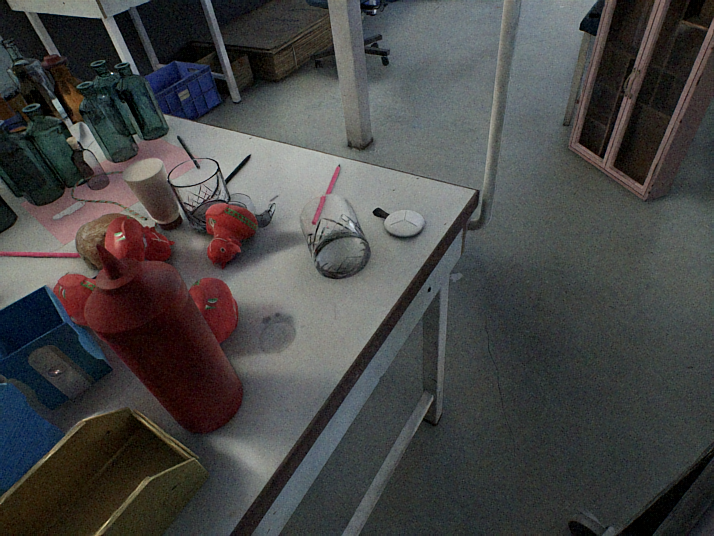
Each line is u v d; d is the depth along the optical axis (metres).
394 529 1.058
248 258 0.659
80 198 0.839
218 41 2.613
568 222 1.721
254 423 0.472
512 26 0.522
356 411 0.596
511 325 1.421
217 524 0.407
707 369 1.238
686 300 1.405
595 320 1.395
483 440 1.178
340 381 0.494
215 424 0.465
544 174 1.953
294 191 0.767
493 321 1.441
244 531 0.412
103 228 0.659
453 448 1.174
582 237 1.655
